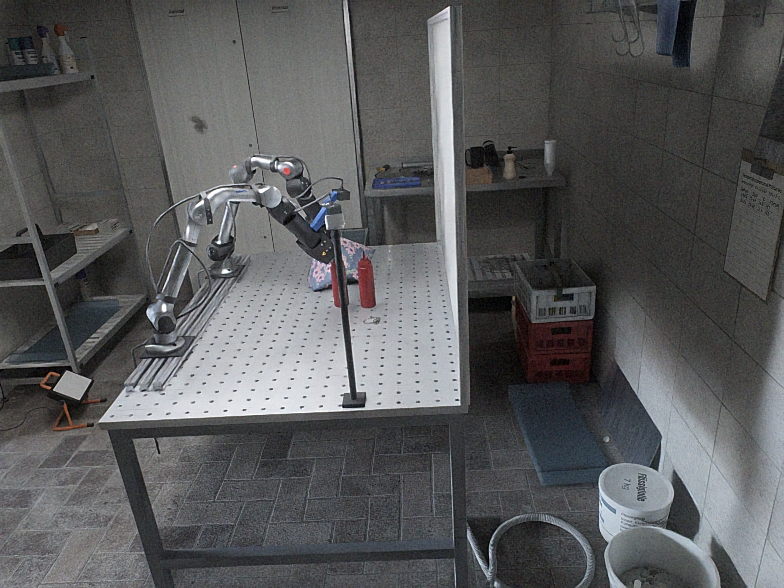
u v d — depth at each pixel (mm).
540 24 3555
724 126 1640
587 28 2860
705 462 1859
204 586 2012
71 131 3858
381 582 1979
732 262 1614
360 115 3781
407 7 3534
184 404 1688
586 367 2947
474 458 2519
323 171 3859
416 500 2315
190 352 1980
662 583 1814
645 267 2276
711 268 1755
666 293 2090
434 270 2505
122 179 3973
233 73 3638
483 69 3658
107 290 4290
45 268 2880
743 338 1599
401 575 2000
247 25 3532
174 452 2691
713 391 1783
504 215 4012
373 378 1749
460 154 1340
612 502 1973
